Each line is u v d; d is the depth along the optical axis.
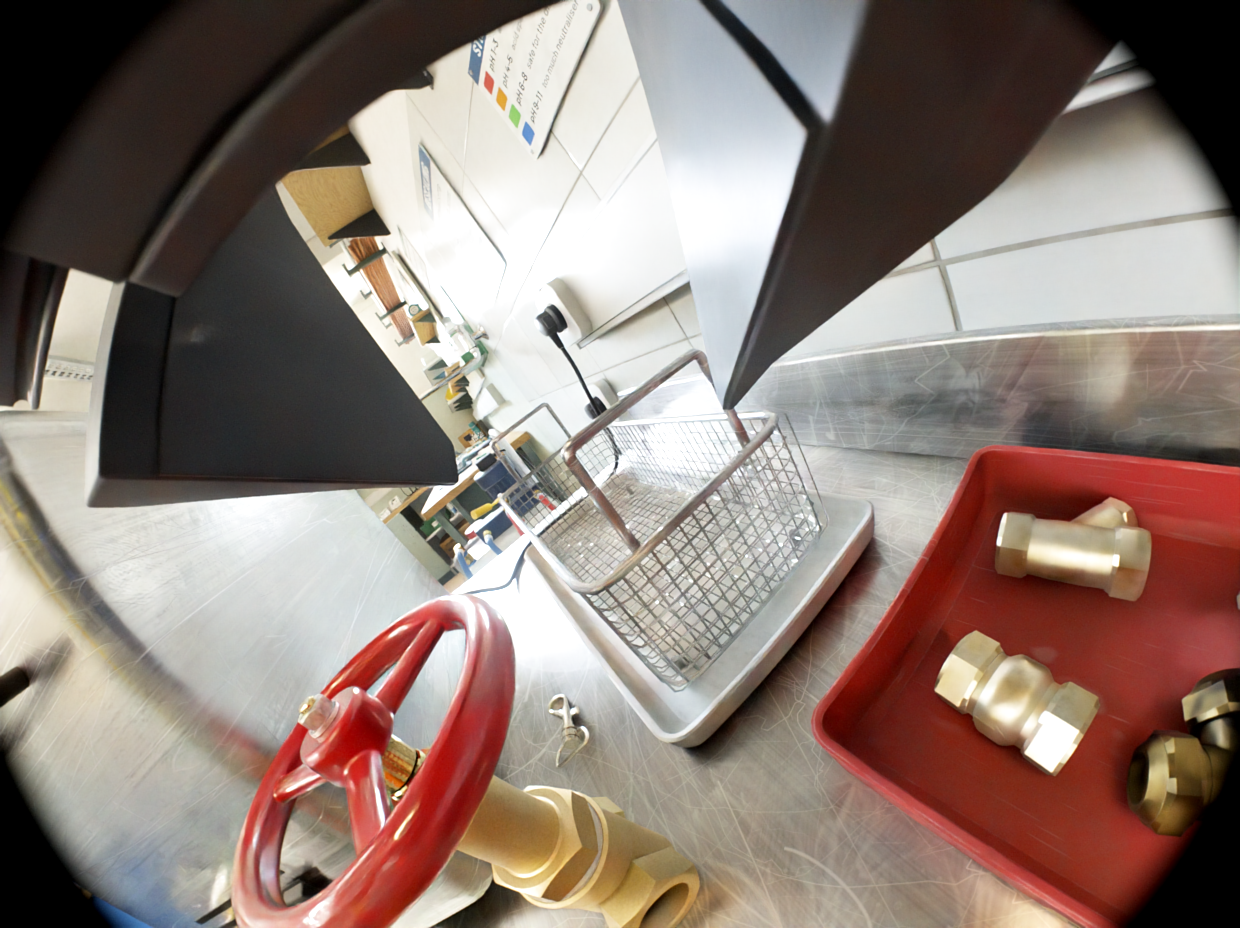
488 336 1.035
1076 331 0.096
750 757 0.138
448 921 0.118
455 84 0.305
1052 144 0.066
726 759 0.143
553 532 0.436
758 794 0.122
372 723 0.066
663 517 0.346
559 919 0.107
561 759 0.188
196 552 0.109
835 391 0.247
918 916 0.057
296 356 0.056
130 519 0.081
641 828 0.115
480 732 0.052
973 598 0.125
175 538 0.100
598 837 0.092
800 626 0.166
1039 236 0.095
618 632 0.149
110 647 0.055
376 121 0.556
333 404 0.063
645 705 0.177
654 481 0.418
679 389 0.419
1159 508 0.075
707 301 0.059
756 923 0.080
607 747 0.181
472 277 0.787
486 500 2.491
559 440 1.243
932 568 0.130
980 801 0.071
